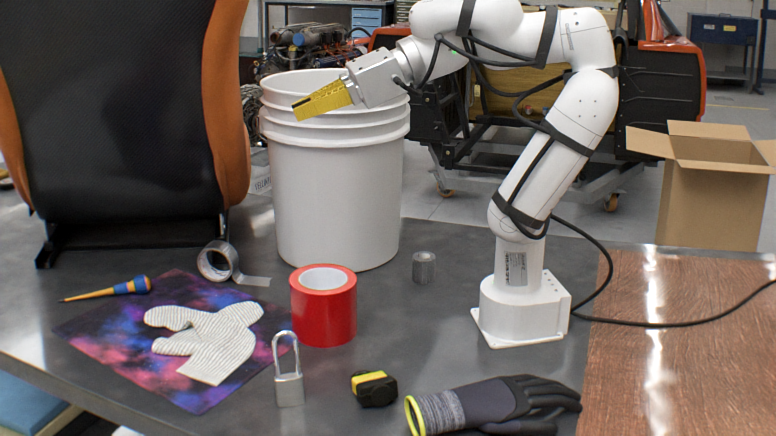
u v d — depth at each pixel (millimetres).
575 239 1419
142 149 1151
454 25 935
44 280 1092
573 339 1008
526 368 929
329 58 3942
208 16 1040
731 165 2295
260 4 9555
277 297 1127
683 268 1255
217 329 982
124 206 1210
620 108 3426
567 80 916
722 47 8006
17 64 982
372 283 1200
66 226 1302
